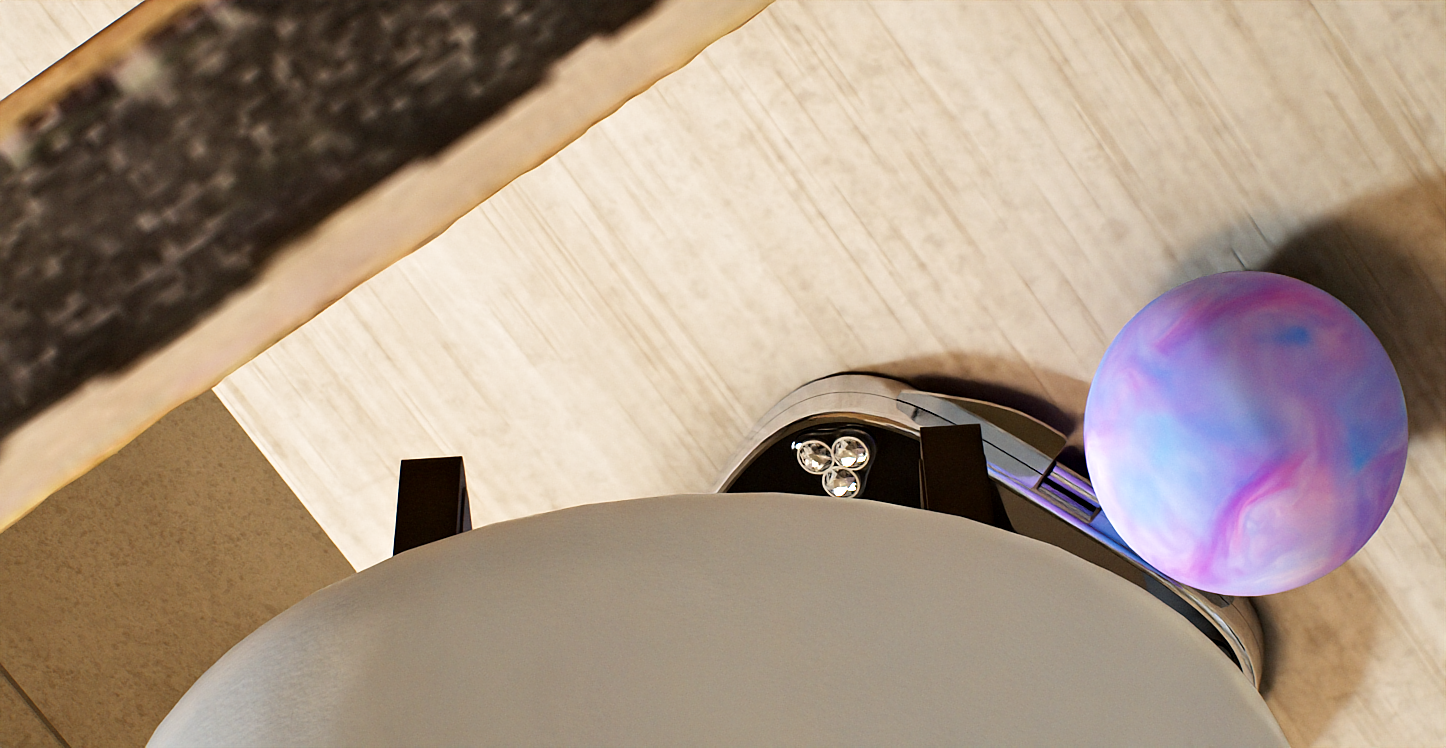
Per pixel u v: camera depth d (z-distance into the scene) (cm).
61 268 27.7
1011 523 48.4
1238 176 46.3
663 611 23.2
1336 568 48.8
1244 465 44.2
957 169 47.1
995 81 46.4
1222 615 48.5
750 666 22.7
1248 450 44.1
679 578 23.5
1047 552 24.6
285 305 27.7
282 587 161.2
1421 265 46.3
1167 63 45.7
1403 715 49.7
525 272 49.3
